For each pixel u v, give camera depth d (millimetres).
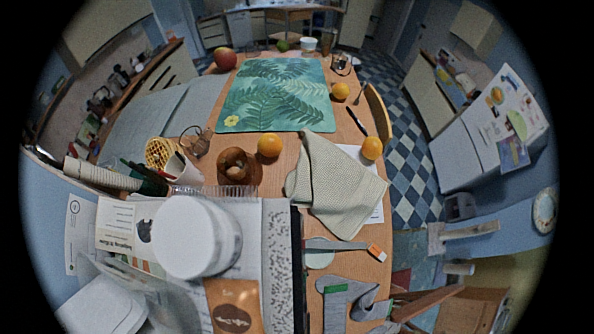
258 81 547
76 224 81
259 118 470
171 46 995
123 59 703
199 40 2020
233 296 135
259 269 167
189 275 97
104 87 562
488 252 452
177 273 96
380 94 1864
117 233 159
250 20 1847
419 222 1206
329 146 424
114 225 159
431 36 1122
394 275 1028
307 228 359
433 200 1284
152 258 163
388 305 268
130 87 716
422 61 1227
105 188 385
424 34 1257
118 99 669
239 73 578
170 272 96
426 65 1181
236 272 164
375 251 323
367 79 1998
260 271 166
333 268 323
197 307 140
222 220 142
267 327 144
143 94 917
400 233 1177
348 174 380
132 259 157
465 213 947
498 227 367
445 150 1195
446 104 1052
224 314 122
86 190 117
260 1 1568
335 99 517
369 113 497
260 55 656
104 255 136
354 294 289
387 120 467
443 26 730
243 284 147
